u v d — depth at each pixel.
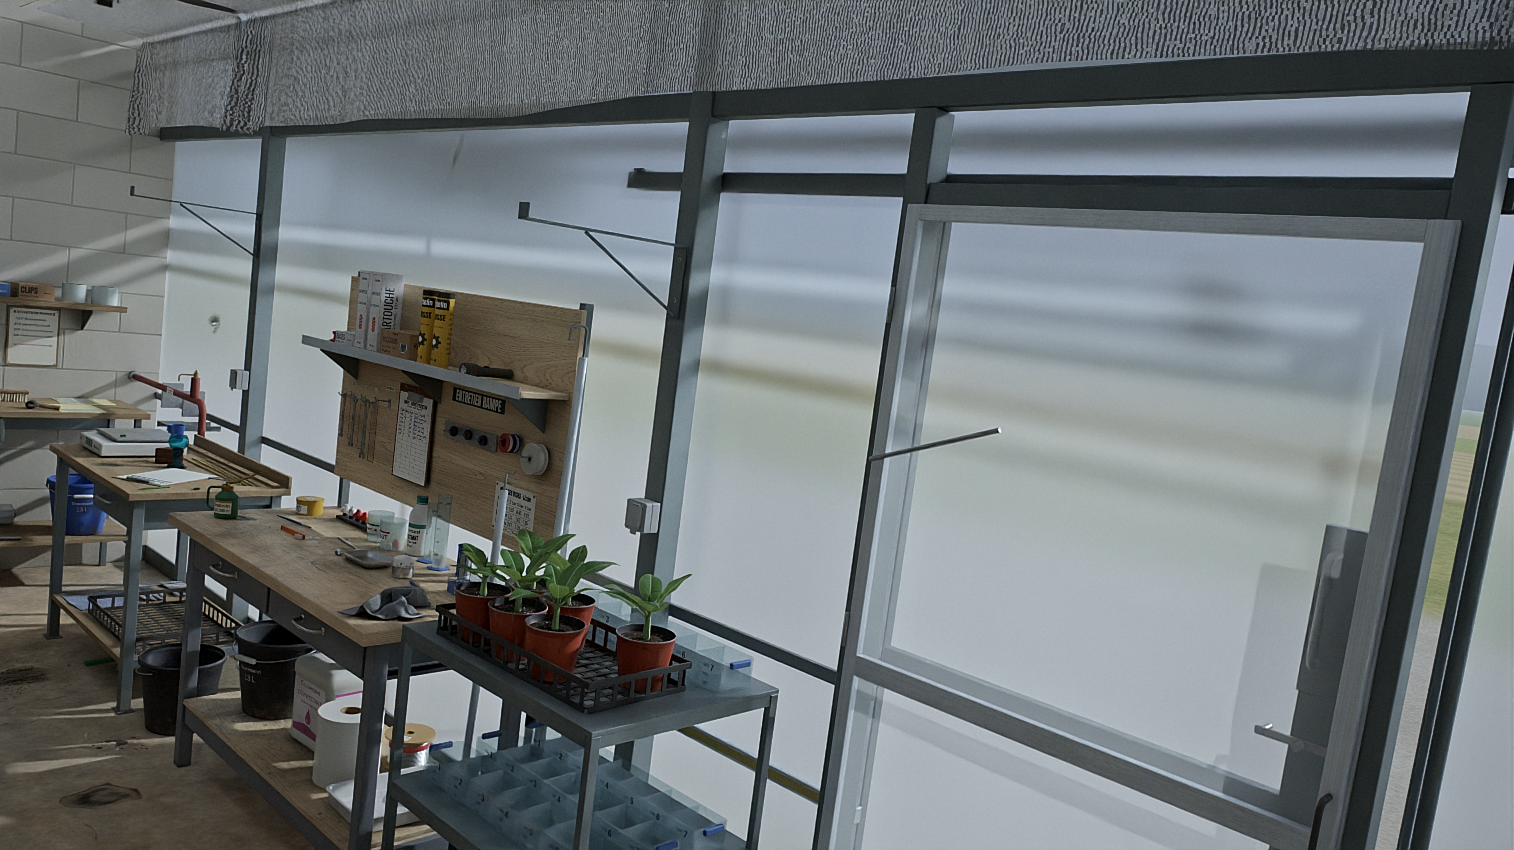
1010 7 2.145
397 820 3.080
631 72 2.975
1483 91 1.729
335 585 3.128
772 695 2.607
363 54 4.023
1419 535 1.784
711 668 2.537
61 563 4.804
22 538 5.359
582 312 3.082
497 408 3.365
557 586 2.424
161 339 6.024
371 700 2.859
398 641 2.833
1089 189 2.196
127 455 4.664
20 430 5.620
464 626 2.654
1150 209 2.109
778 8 2.607
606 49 3.069
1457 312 1.750
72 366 5.739
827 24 2.498
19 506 5.673
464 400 3.493
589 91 3.124
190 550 3.726
